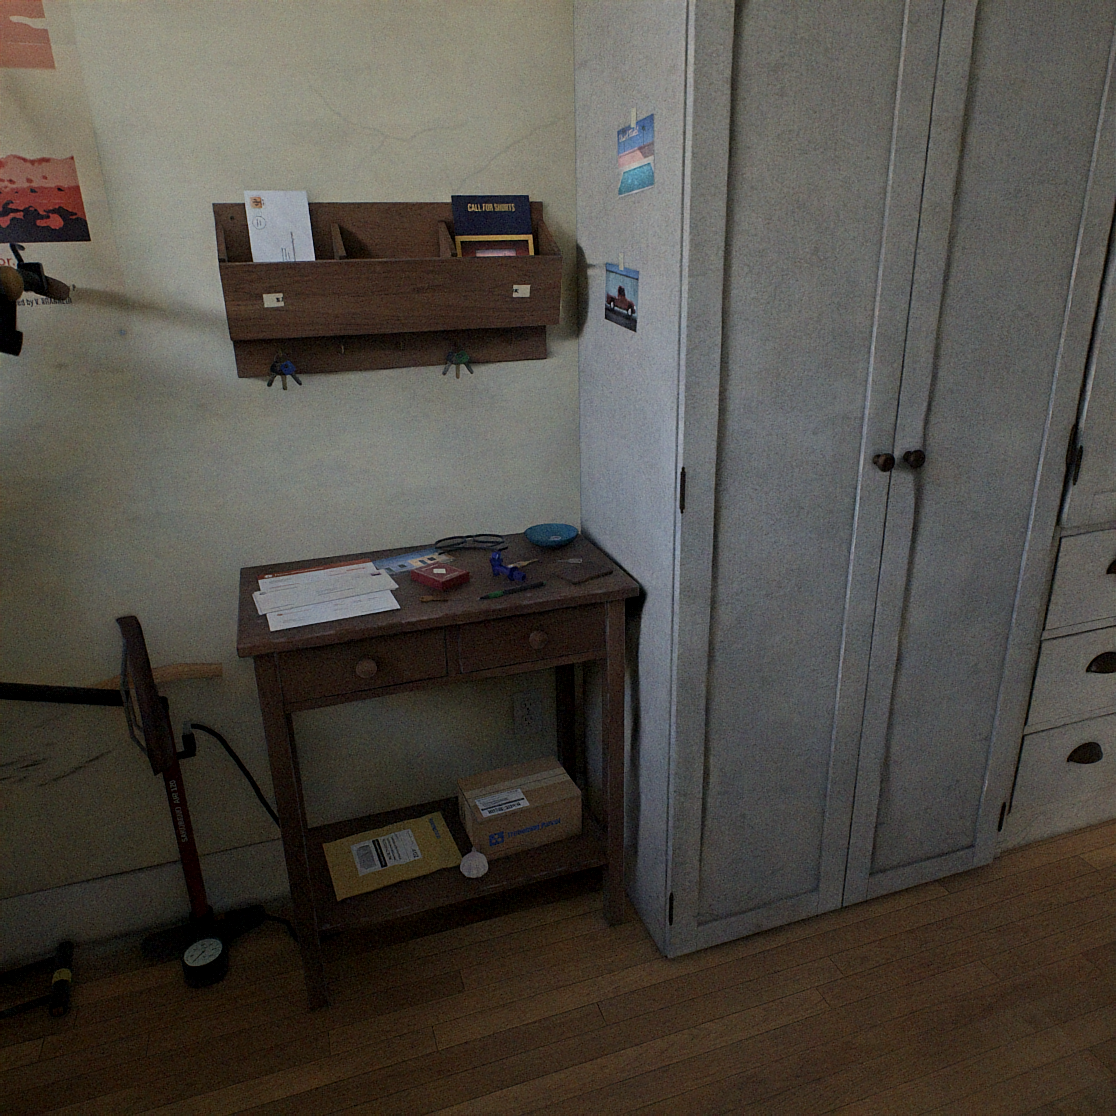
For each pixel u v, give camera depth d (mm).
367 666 1434
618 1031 1598
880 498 1541
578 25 1550
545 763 1925
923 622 1685
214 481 1627
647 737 1684
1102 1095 1459
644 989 1686
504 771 1899
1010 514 1669
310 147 1502
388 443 1712
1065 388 1601
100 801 1753
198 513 1636
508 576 1579
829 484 1504
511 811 1764
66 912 1787
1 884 1741
